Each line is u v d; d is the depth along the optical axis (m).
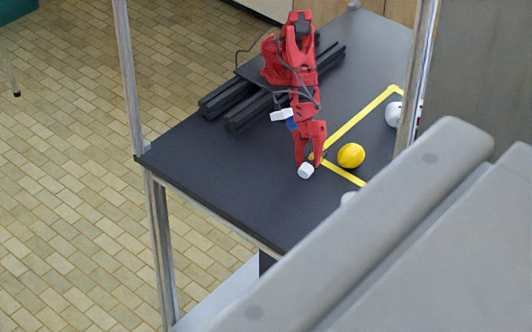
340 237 0.548
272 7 3.560
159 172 1.765
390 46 2.124
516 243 0.539
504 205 0.566
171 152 1.808
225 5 3.884
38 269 2.662
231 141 1.837
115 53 3.582
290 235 1.626
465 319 0.493
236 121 1.827
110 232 2.788
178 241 2.760
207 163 1.782
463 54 1.175
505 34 1.292
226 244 2.751
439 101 1.201
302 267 0.528
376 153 1.811
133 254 2.715
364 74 2.031
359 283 0.533
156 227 1.944
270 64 1.933
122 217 2.841
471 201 0.569
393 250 0.555
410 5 3.020
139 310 2.543
